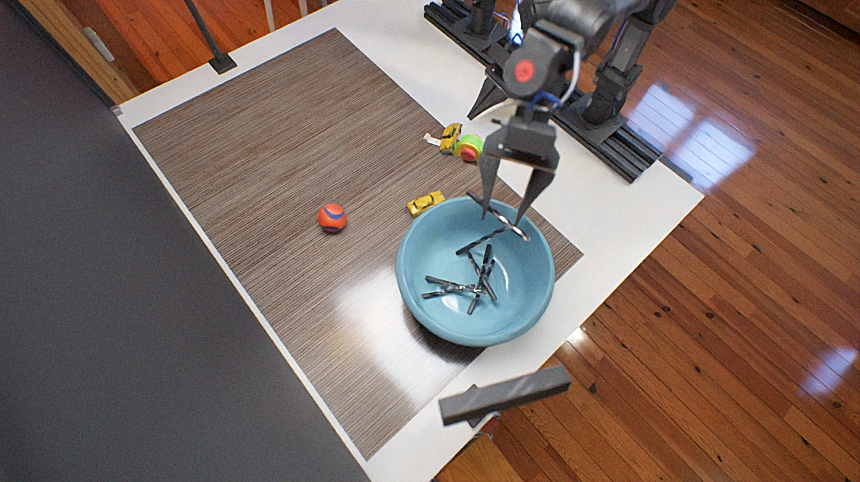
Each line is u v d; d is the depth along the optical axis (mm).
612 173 1023
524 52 473
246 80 1102
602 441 1427
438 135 1049
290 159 995
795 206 1912
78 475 172
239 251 882
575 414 1462
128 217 504
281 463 389
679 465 1405
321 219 866
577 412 1466
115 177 586
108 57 1758
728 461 1418
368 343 808
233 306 693
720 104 2184
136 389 256
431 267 879
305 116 1056
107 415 215
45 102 531
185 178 957
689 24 2472
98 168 538
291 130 1034
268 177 969
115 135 826
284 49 1163
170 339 358
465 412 457
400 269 737
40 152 392
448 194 971
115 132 851
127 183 626
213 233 897
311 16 1231
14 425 162
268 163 986
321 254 887
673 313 1649
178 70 2108
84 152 531
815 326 1653
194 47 2187
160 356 318
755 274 1744
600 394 1497
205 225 905
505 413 1453
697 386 1526
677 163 1992
